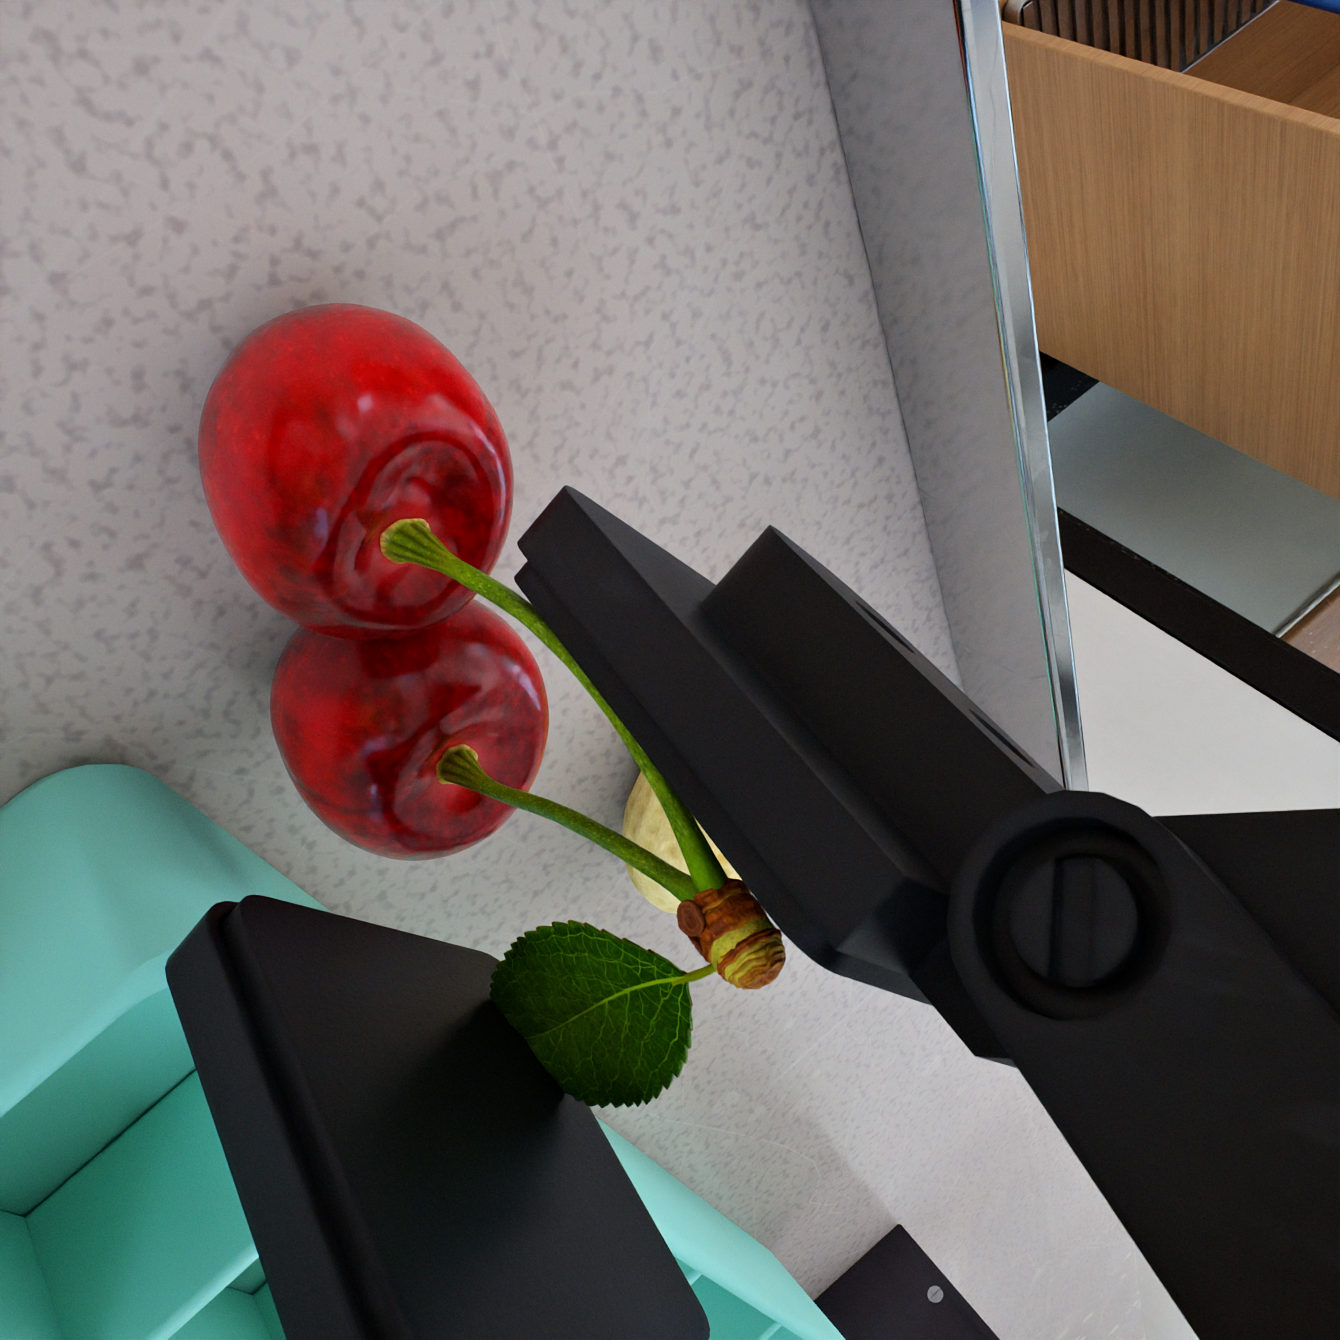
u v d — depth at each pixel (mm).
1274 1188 53
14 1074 101
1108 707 1151
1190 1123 55
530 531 89
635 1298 91
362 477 97
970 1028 68
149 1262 139
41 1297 139
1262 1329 51
